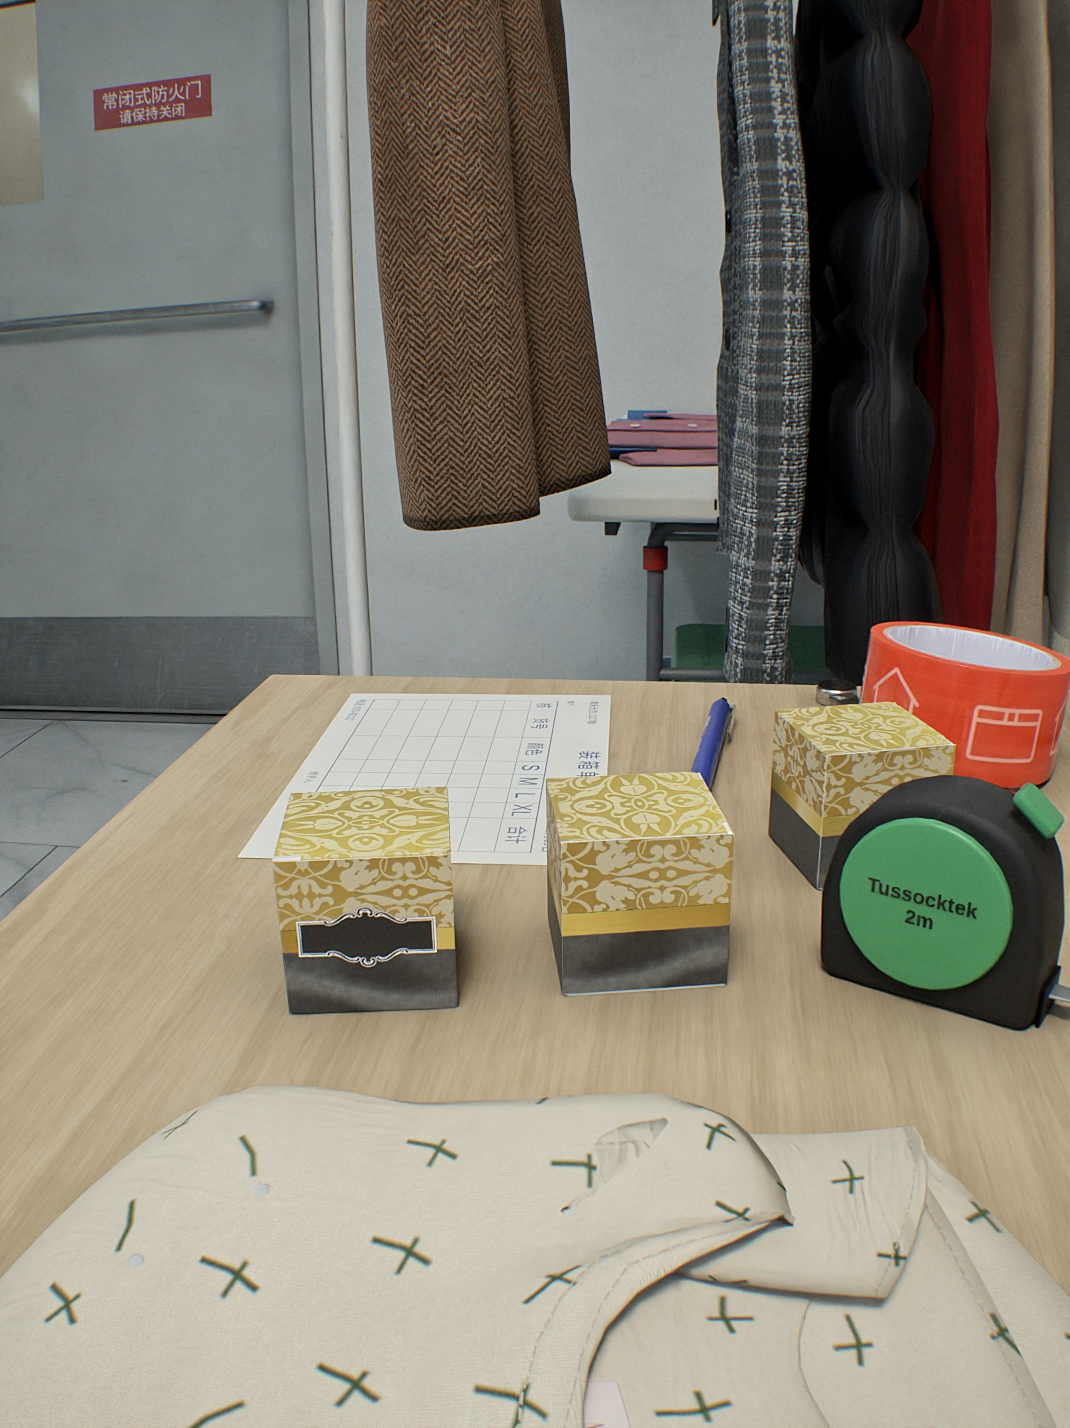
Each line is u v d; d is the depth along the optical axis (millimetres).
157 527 2907
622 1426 205
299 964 355
